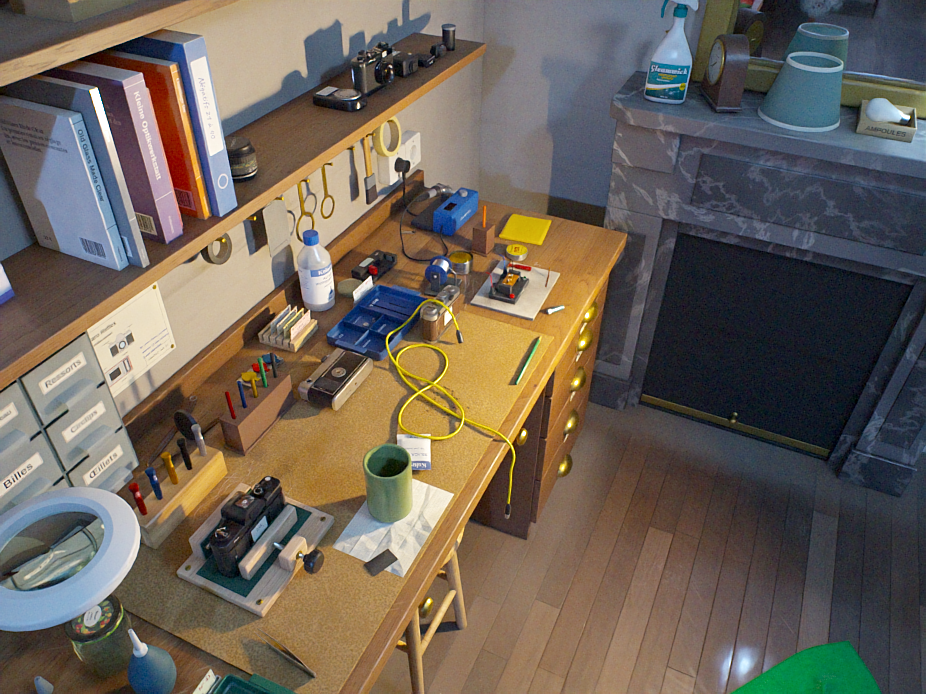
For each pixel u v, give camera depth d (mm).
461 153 2332
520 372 1457
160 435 1321
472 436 1327
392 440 1316
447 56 1692
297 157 1257
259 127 1355
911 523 2165
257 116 1390
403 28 1788
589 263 1793
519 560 2047
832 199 1823
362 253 1813
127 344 1248
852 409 2194
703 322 2250
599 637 1870
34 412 933
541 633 1876
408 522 1175
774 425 2366
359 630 1029
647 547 2086
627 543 2096
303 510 1171
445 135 2184
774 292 2094
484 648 1843
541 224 1927
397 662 1810
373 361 1486
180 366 1391
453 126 2218
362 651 1005
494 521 2112
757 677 1791
